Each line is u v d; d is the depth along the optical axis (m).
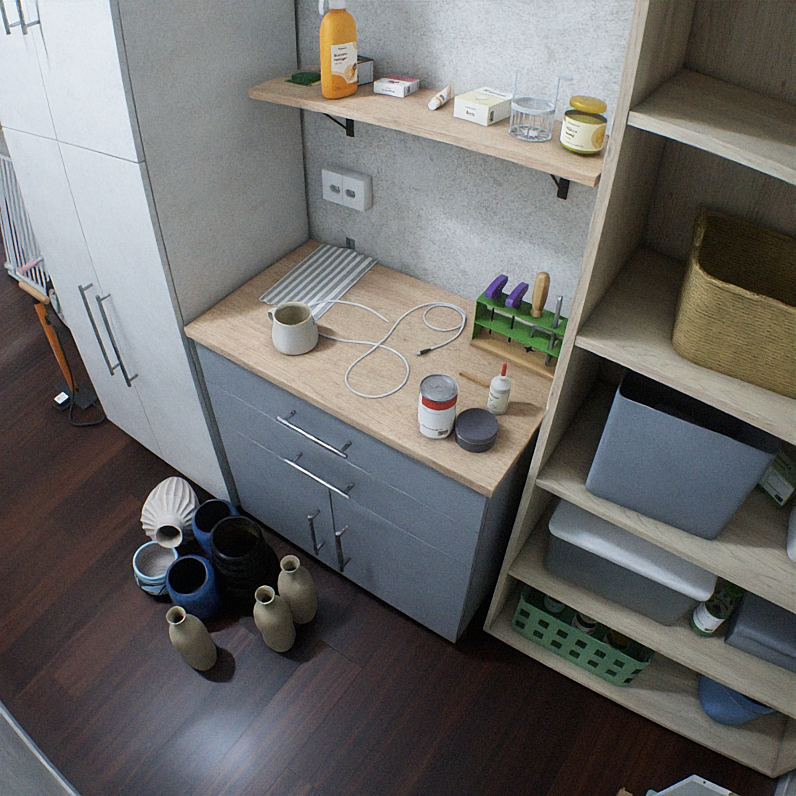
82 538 1.969
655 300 1.025
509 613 1.770
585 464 1.236
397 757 1.534
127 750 1.484
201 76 1.142
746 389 0.875
